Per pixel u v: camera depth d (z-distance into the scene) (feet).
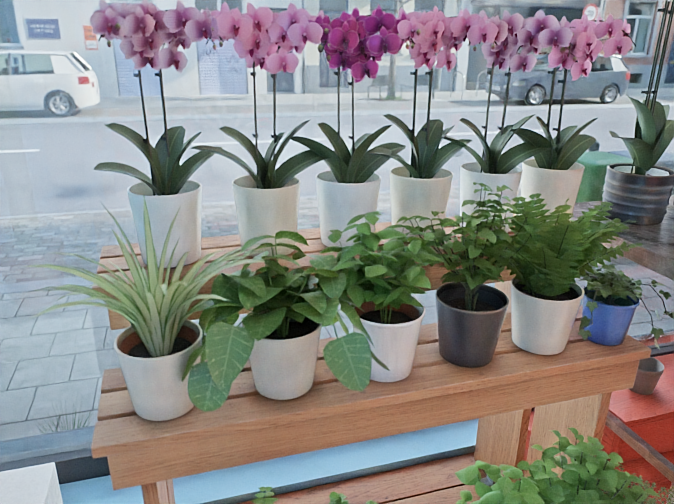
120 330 11.912
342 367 2.743
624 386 3.712
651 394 4.957
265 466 5.343
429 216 3.868
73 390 9.875
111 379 3.254
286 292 3.030
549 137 4.057
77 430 5.780
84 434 5.723
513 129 4.020
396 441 5.698
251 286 2.770
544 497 3.310
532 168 4.156
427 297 13.610
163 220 3.333
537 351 3.548
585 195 15.318
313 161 3.681
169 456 2.868
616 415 4.684
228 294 2.915
